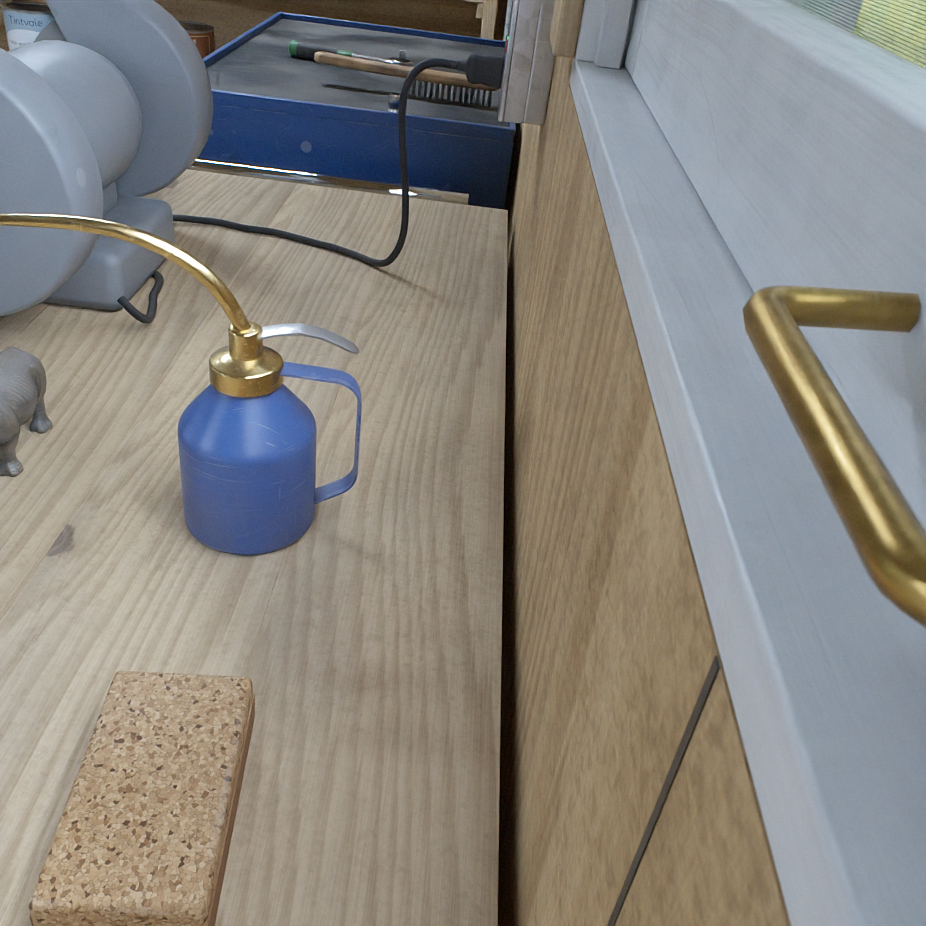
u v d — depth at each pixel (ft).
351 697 1.424
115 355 2.240
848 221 0.658
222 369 1.526
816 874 0.374
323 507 1.822
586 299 1.262
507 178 3.822
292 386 2.210
